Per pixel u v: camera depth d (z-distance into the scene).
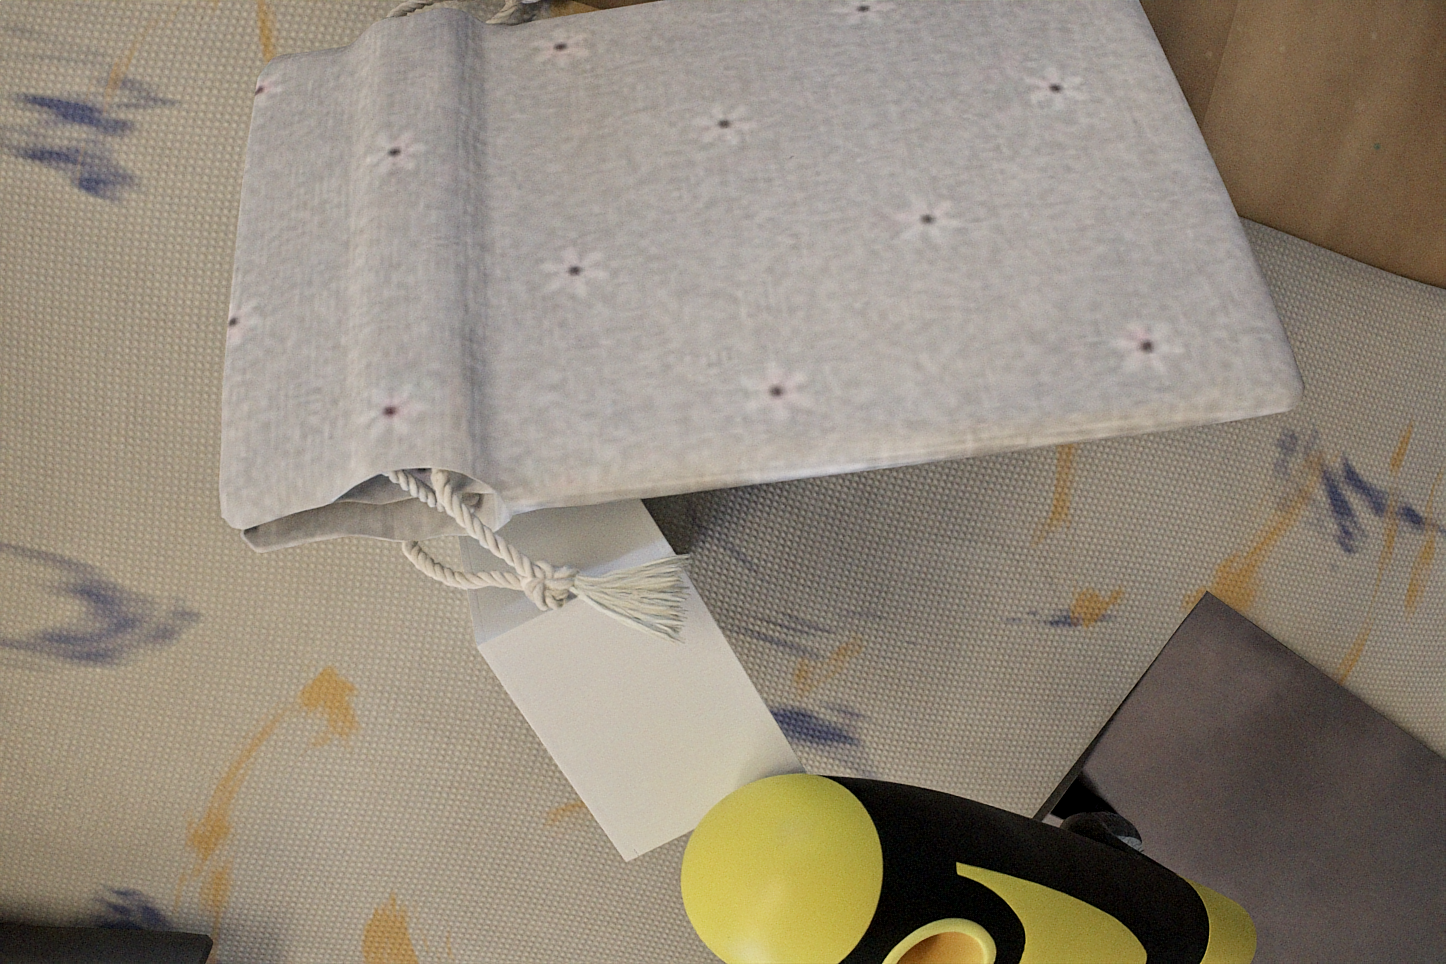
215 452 0.263
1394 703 0.338
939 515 0.297
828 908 0.174
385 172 0.210
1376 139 0.295
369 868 0.293
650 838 0.198
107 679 0.270
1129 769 0.322
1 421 0.252
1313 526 0.318
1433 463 0.321
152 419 0.258
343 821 0.289
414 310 0.196
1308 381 0.307
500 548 0.182
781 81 0.219
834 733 0.307
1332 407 0.310
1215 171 0.204
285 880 0.290
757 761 0.198
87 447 0.257
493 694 0.288
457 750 0.290
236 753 0.280
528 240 0.208
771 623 0.296
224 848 0.285
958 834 0.192
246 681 0.276
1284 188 0.294
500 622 0.189
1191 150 0.206
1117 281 0.195
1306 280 0.299
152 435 0.259
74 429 0.256
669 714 0.193
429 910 0.299
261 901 0.290
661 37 0.229
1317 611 0.325
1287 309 0.300
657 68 0.224
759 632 0.296
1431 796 0.348
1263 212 0.294
